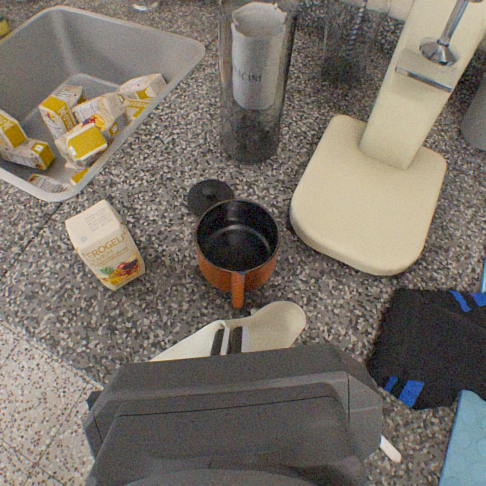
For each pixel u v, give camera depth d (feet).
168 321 1.239
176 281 1.307
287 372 0.464
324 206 1.336
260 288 1.304
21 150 2.052
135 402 0.450
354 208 1.337
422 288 1.319
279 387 0.449
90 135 1.504
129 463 0.350
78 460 3.508
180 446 0.369
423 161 1.458
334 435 0.358
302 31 2.043
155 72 2.260
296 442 0.356
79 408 3.751
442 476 1.016
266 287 1.306
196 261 1.345
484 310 1.231
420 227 1.309
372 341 1.225
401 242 1.277
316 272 1.338
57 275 1.301
